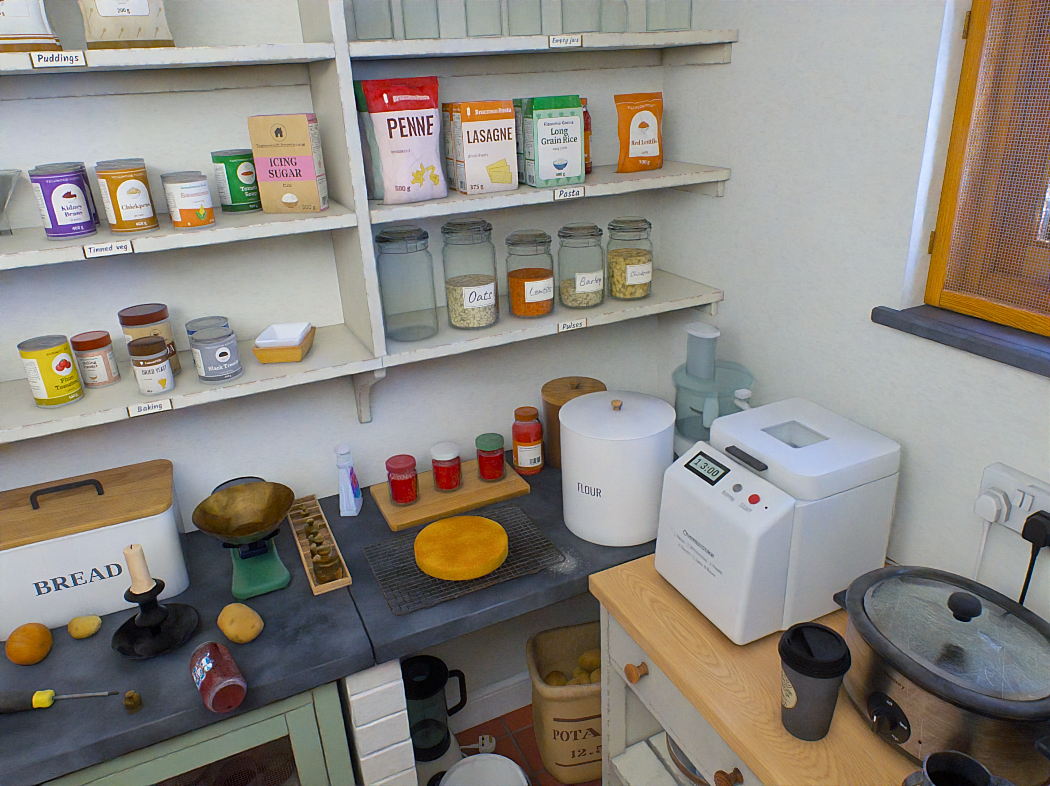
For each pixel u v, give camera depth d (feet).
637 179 5.236
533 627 7.425
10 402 4.439
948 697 3.181
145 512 4.609
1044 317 3.891
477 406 6.317
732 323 5.887
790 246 5.164
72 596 4.633
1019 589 4.145
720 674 4.062
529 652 6.704
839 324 4.914
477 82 5.422
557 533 5.368
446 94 5.357
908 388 4.532
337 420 5.827
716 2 5.326
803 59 4.737
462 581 4.911
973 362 4.115
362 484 6.102
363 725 4.695
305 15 4.637
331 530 5.541
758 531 3.929
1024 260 4.227
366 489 6.070
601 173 5.611
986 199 4.301
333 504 5.879
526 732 7.366
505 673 7.471
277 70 4.794
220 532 4.787
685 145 5.960
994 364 4.008
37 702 4.031
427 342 5.084
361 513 5.738
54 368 4.266
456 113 4.779
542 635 6.917
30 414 4.258
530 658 6.642
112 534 4.593
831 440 4.292
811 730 3.602
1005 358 3.844
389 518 5.544
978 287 4.458
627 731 5.515
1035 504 3.844
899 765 3.493
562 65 5.581
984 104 3.968
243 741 4.377
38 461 5.020
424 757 6.540
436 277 5.782
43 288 4.703
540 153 4.985
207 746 4.285
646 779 5.304
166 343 4.638
